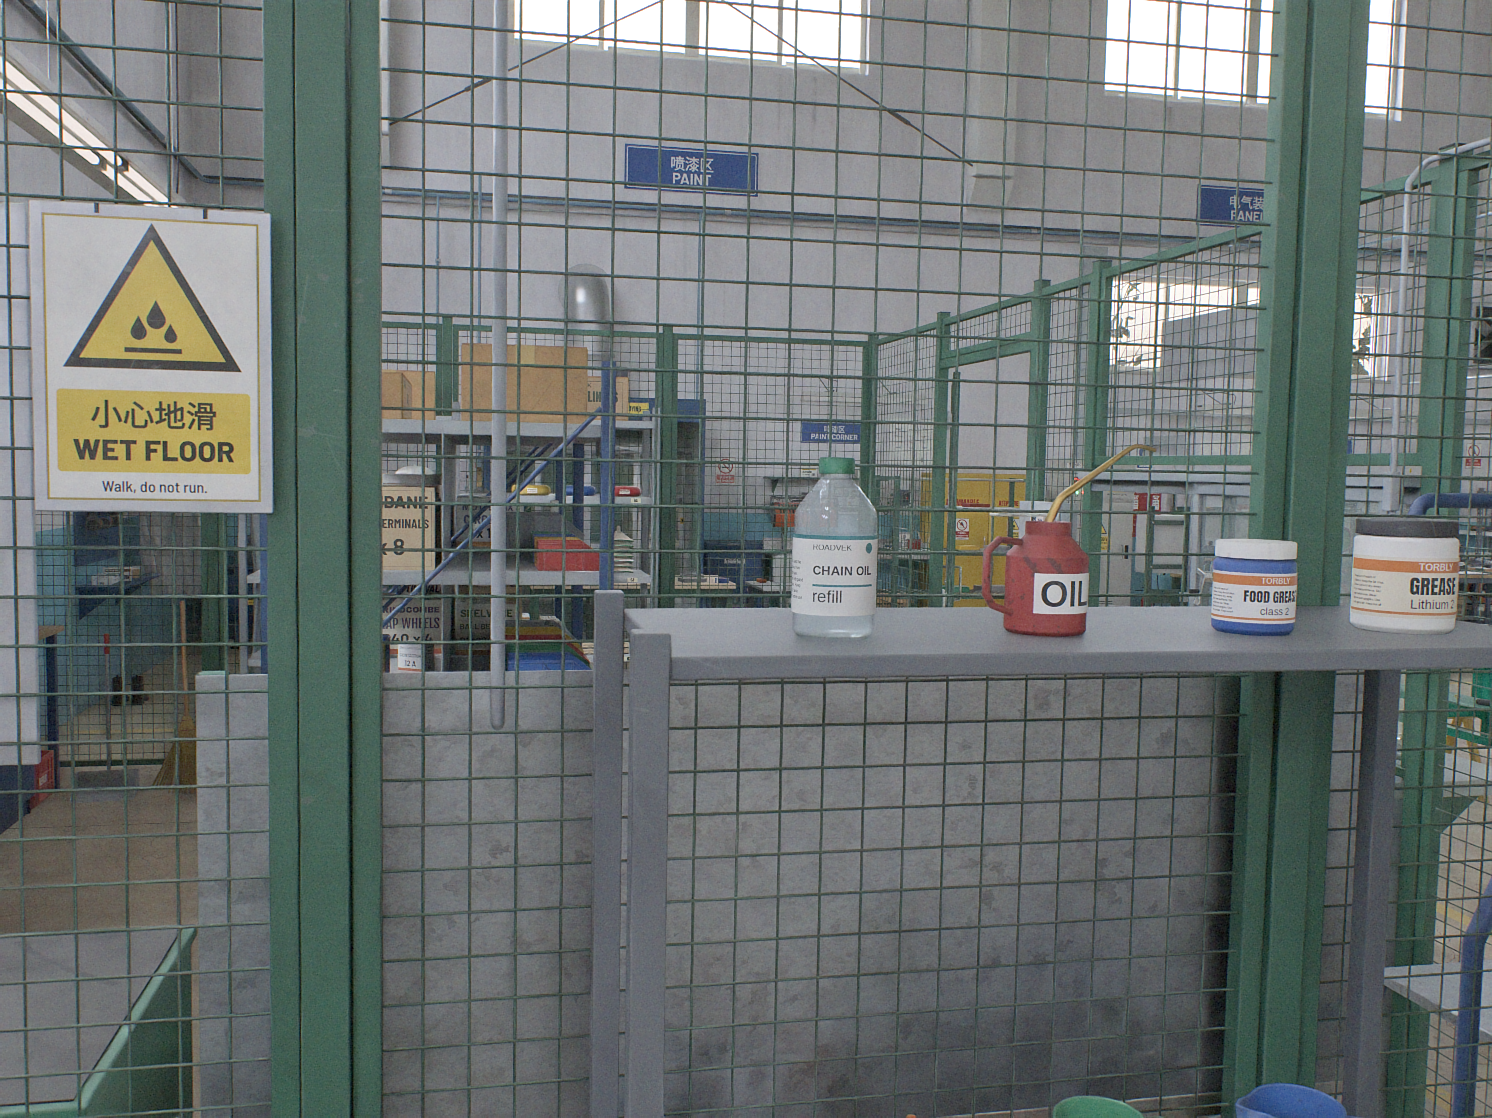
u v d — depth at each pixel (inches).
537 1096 59.73
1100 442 179.83
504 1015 59.13
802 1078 62.37
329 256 52.50
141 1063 65.48
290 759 54.02
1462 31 63.41
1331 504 63.33
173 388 51.46
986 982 64.01
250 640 462.88
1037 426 60.32
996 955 64.02
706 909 60.75
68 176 319.12
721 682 58.14
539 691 58.36
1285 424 62.48
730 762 60.46
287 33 51.91
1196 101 538.77
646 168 489.58
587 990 59.85
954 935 63.47
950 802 62.90
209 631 259.65
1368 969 63.44
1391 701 62.59
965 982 63.78
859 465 58.67
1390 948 121.20
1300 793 63.72
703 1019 61.12
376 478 53.90
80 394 50.78
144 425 51.34
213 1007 56.43
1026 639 47.80
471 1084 59.05
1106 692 64.20
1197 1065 64.82
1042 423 198.83
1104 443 179.96
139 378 51.18
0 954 72.04
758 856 59.12
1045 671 44.40
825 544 45.92
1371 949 63.39
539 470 129.92
